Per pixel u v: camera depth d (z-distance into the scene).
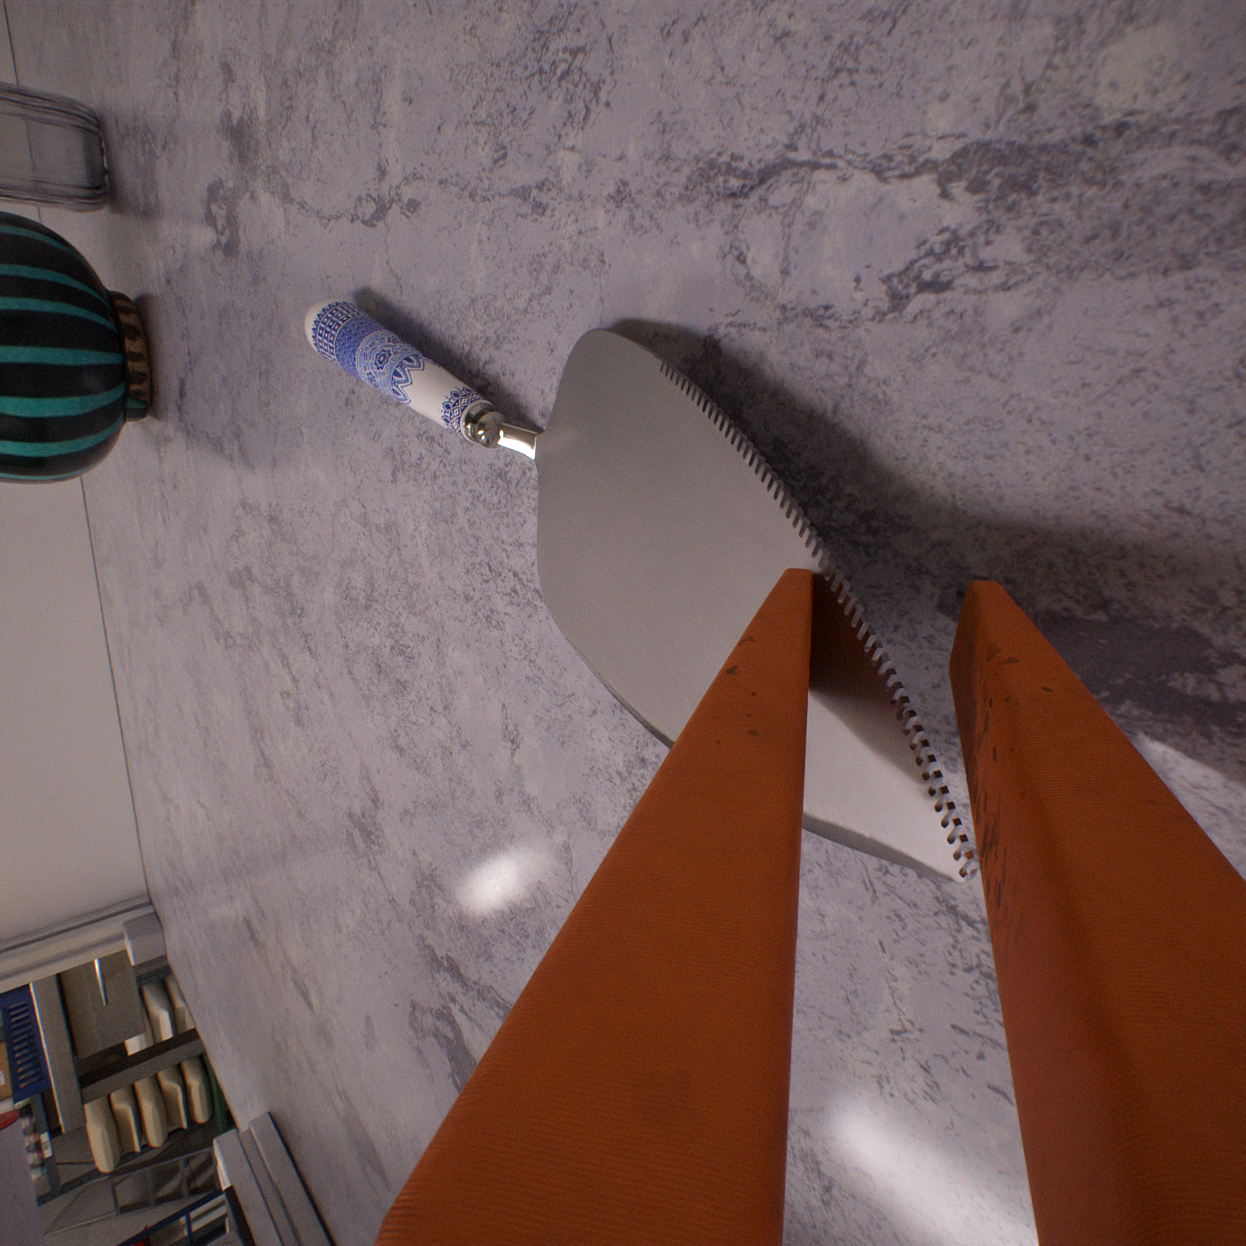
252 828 0.499
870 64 0.117
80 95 0.538
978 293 0.111
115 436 0.501
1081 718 0.082
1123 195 0.096
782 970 0.060
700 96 0.142
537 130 0.178
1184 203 0.092
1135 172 0.095
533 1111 0.051
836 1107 0.157
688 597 0.141
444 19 0.198
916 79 0.113
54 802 0.906
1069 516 0.107
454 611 0.245
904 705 0.101
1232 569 0.094
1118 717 0.106
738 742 0.081
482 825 0.254
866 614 0.134
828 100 0.123
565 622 0.187
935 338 0.117
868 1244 0.157
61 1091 1.535
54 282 0.441
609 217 0.165
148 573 0.631
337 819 0.365
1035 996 0.068
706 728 0.083
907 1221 0.148
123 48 0.434
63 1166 5.710
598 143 0.164
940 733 0.127
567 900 0.222
